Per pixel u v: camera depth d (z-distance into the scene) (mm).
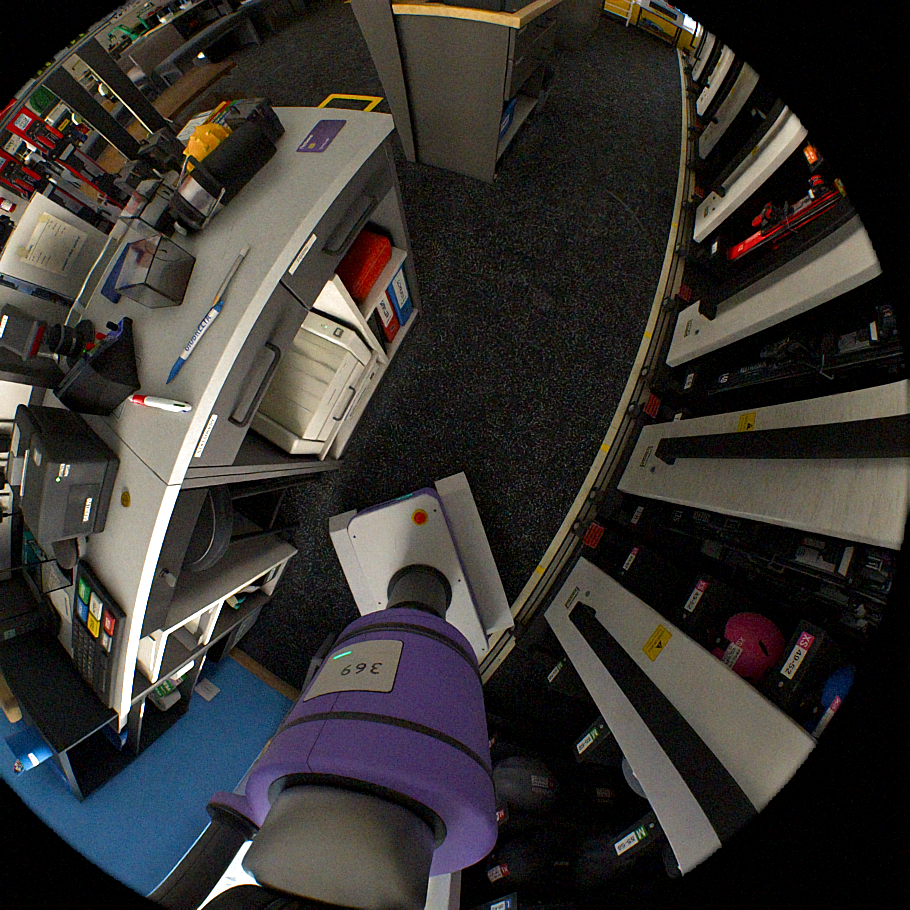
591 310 1073
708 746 208
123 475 390
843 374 297
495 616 961
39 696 280
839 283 191
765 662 281
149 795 420
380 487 1170
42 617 394
